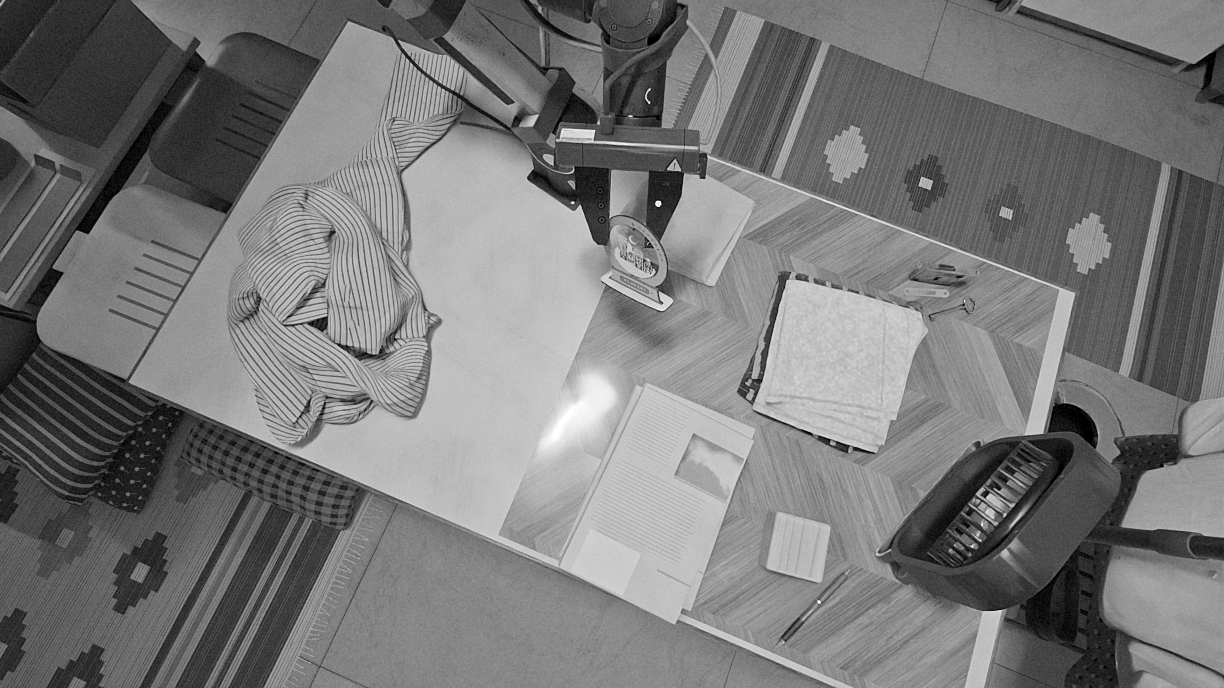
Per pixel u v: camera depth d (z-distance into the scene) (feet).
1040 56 6.035
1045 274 5.473
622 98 1.767
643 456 2.177
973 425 2.705
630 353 2.746
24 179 3.816
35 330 4.899
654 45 1.678
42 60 3.357
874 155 5.717
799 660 2.462
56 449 4.416
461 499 2.584
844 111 5.821
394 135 2.917
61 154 3.875
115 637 4.601
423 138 2.896
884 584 2.539
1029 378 2.762
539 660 4.644
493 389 2.697
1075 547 1.878
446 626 4.685
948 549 2.578
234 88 3.836
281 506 4.537
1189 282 5.488
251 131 3.768
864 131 5.775
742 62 5.923
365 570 4.766
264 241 2.367
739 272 2.850
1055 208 5.631
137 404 4.525
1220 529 2.490
